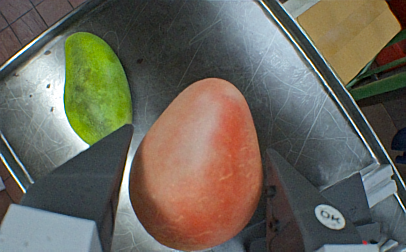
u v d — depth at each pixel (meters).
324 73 0.363
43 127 0.295
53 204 0.070
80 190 0.078
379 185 0.335
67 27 0.304
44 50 0.301
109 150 0.099
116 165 0.093
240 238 0.282
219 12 0.347
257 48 0.352
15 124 0.288
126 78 0.290
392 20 0.630
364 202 0.314
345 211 0.308
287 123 0.351
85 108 0.251
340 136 0.365
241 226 0.127
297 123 0.354
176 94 0.328
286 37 0.362
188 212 0.110
